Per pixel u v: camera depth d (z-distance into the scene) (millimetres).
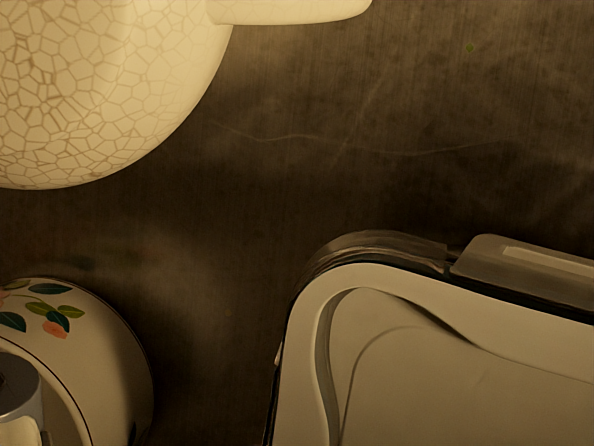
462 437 403
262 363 485
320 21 401
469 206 448
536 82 431
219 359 490
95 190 485
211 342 489
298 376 403
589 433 392
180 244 481
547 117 433
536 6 424
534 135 436
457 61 436
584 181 435
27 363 240
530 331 379
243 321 483
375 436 411
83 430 445
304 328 398
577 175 435
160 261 485
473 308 382
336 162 457
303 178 462
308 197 463
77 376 453
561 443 395
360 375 407
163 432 505
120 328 487
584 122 430
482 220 448
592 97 427
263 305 479
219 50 401
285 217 467
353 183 457
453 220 451
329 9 399
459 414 402
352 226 461
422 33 436
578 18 422
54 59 383
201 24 388
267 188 466
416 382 402
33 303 473
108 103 389
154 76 388
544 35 426
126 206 483
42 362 445
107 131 395
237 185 469
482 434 401
